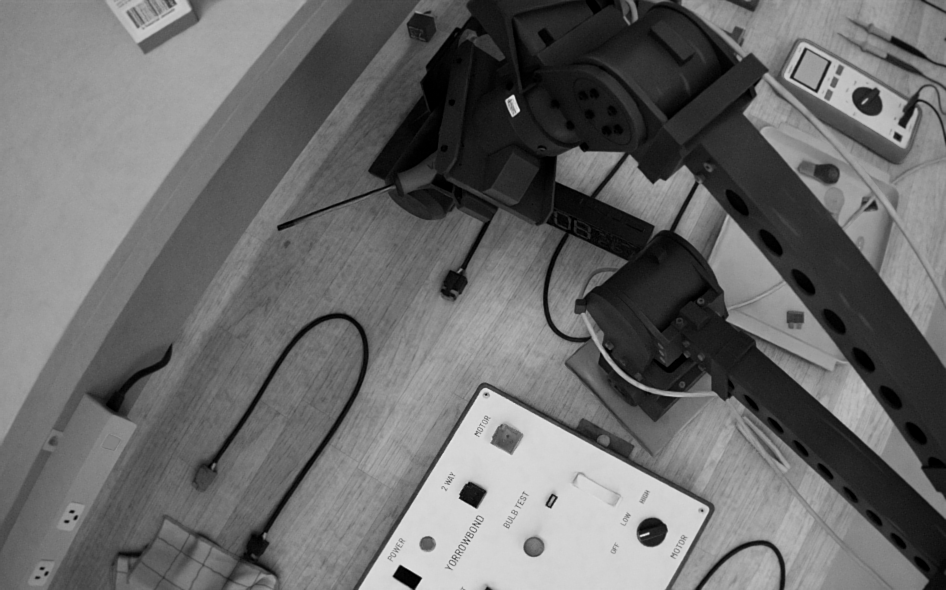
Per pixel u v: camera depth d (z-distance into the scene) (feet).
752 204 1.182
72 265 0.990
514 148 1.594
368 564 2.391
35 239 1.015
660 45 1.180
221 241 2.553
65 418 2.157
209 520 2.492
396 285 2.702
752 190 1.177
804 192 1.178
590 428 2.453
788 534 2.261
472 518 2.212
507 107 1.559
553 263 2.648
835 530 2.240
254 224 2.852
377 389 2.585
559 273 2.649
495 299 2.644
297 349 2.665
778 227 1.166
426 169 1.834
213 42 1.093
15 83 1.139
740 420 1.849
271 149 2.558
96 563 2.475
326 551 2.419
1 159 1.082
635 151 1.309
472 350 2.594
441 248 2.729
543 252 2.681
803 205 1.174
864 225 2.563
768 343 2.481
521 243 2.702
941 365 1.125
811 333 2.459
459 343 2.607
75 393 2.159
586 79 1.215
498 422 2.299
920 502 1.470
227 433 2.591
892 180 2.622
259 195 2.632
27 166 1.066
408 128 2.891
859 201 2.596
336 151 2.916
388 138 2.908
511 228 2.725
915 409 1.112
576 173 2.769
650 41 1.184
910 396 1.115
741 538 2.279
